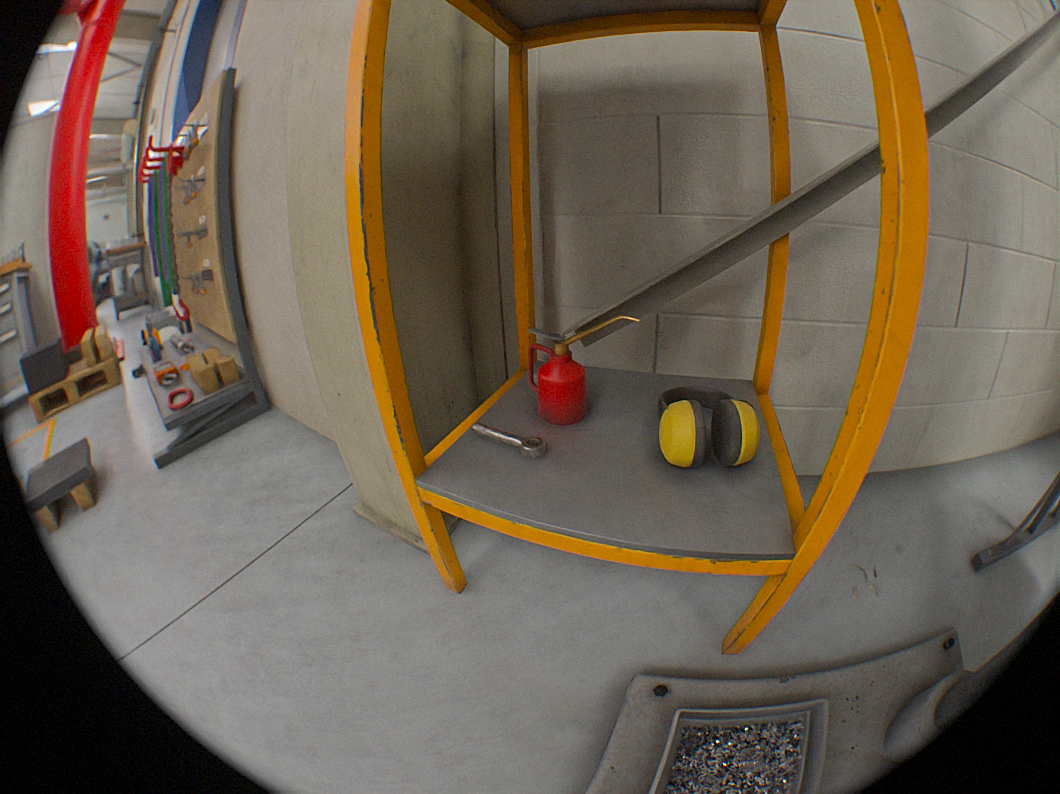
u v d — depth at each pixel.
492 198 0.751
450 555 0.428
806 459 0.652
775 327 0.536
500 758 0.149
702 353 0.690
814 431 0.634
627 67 0.606
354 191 0.296
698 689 0.222
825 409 0.617
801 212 0.469
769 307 0.533
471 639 0.354
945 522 0.338
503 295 0.812
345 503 0.615
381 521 0.566
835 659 0.208
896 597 0.255
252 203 0.754
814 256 0.571
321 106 0.383
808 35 0.462
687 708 0.182
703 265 0.543
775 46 0.424
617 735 0.172
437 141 0.673
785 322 0.618
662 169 0.636
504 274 0.799
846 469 0.201
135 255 2.018
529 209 0.659
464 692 0.256
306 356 0.779
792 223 0.478
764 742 0.102
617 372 0.667
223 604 0.238
